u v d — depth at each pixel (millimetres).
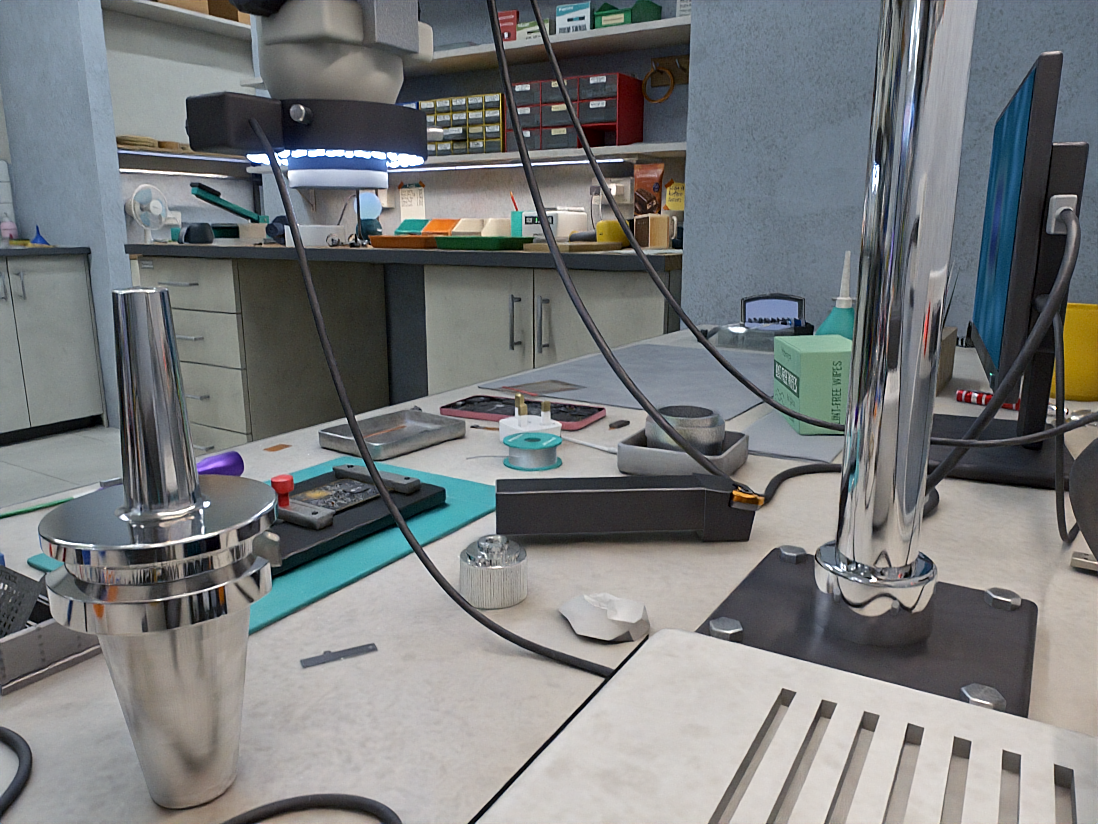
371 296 2731
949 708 160
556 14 2127
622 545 450
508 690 309
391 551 434
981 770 142
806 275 1394
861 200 1325
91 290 3799
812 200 1365
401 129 423
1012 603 348
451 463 605
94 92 3541
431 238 1930
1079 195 459
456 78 2489
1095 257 1171
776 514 499
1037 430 596
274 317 2405
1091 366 812
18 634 307
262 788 255
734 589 371
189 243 2371
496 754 272
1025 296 466
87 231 3724
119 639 223
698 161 1458
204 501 238
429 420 707
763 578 380
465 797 251
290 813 244
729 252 1458
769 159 1391
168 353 224
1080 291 1189
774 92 1366
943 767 143
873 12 1264
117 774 262
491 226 2362
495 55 2230
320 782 258
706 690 166
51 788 255
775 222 1405
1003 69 1188
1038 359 586
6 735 276
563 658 326
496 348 1827
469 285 1835
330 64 407
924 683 292
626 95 2094
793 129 1360
